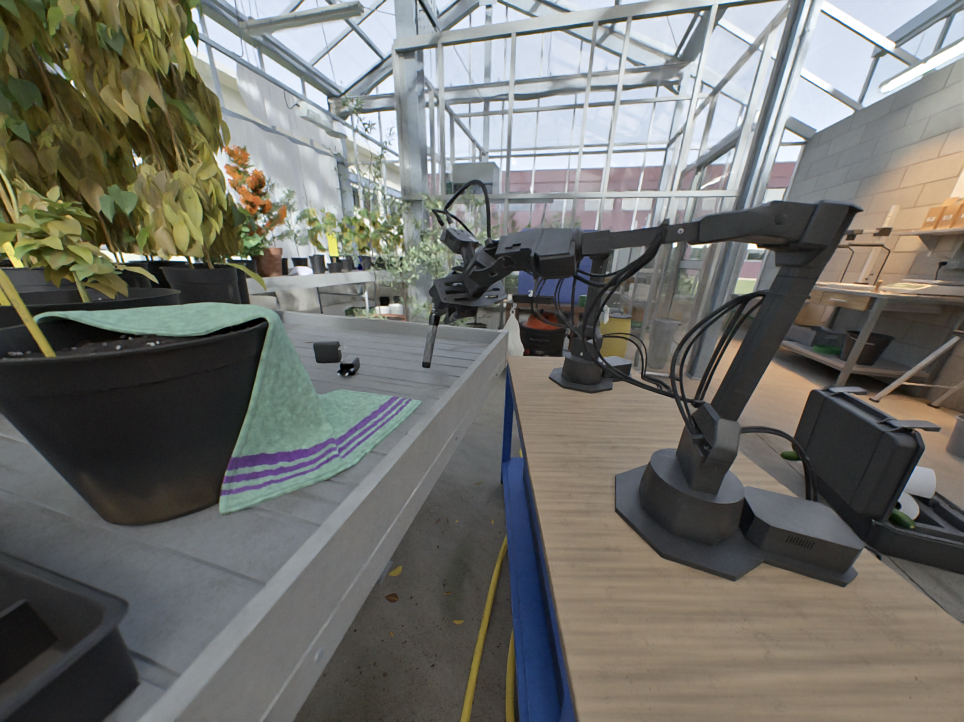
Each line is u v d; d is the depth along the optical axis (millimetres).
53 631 216
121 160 920
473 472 1497
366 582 324
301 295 5348
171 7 621
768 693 282
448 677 767
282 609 217
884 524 1106
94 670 174
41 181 779
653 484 456
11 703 144
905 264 2798
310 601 244
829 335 3306
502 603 935
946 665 306
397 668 781
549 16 2262
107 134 802
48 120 733
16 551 284
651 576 384
